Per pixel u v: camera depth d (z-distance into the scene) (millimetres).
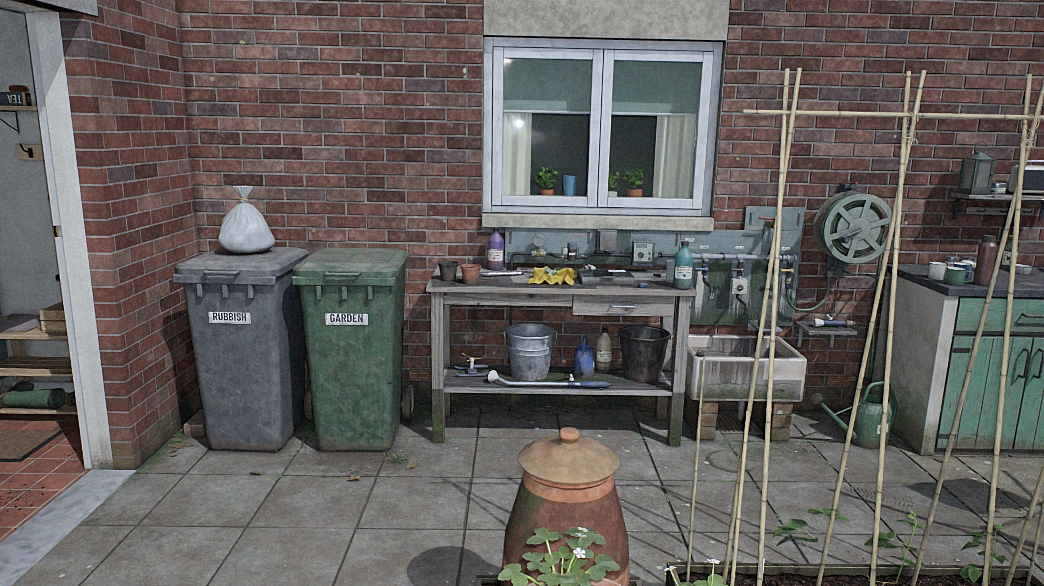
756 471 3525
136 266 3386
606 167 4021
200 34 3793
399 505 3143
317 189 3984
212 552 2775
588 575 1403
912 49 3849
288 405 3686
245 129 3906
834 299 4160
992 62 3868
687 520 3069
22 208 3988
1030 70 3881
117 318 3233
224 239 3446
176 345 3800
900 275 3957
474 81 3862
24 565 2663
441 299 3590
